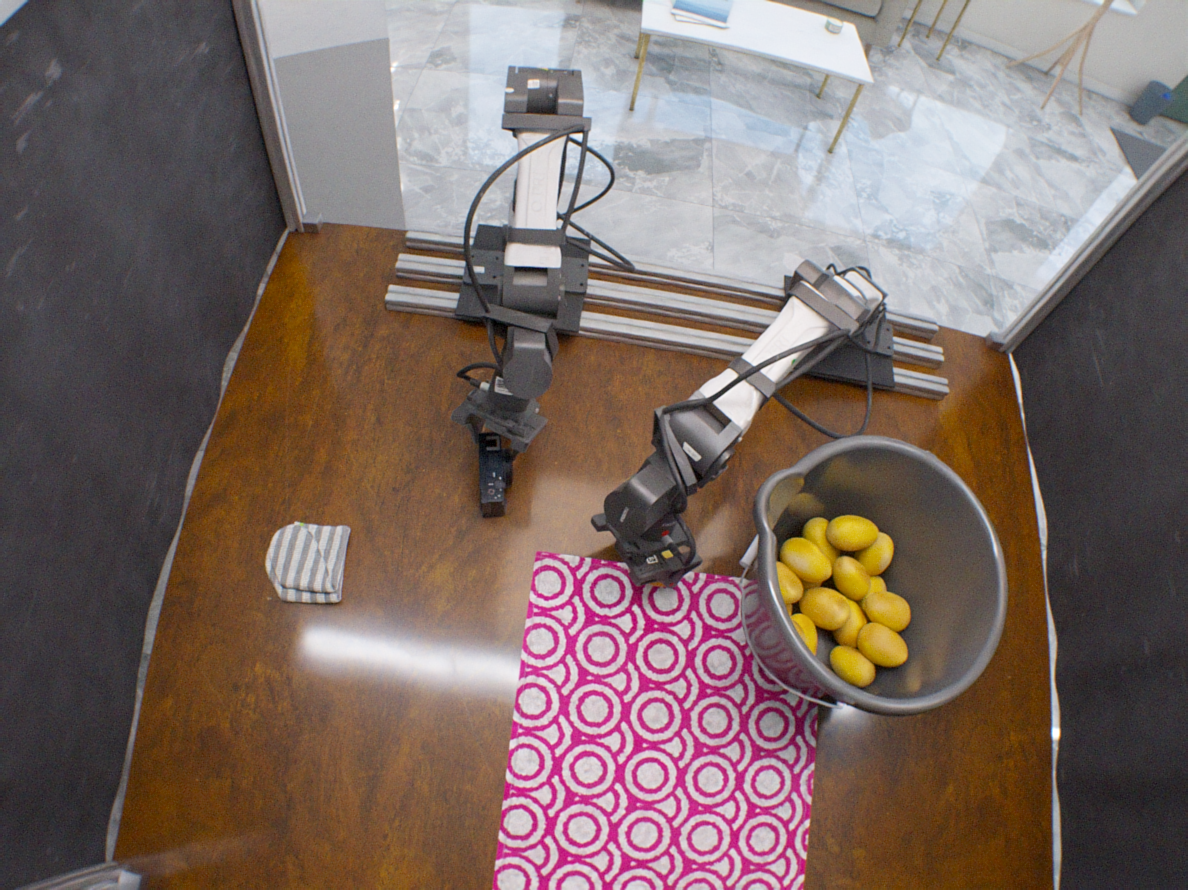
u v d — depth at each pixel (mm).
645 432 1118
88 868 682
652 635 982
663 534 891
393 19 2863
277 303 1137
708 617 1002
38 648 619
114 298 703
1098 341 1023
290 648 911
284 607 933
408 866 810
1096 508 1002
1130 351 938
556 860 836
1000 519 1137
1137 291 924
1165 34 3261
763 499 814
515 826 849
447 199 2390
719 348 1168
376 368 1108
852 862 871
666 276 1226
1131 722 821
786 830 882
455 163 2471
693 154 2643
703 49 2998
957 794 925
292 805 821
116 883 707
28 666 598
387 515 1010
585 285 1167
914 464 890
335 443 1046
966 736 966
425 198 2382
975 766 946
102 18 554
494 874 818
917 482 908
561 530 1035
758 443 1136
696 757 916
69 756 668
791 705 960
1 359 523
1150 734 778
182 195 813
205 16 730
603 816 868
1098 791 847
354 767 857
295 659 906
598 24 2988
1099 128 3433
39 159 518
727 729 937
